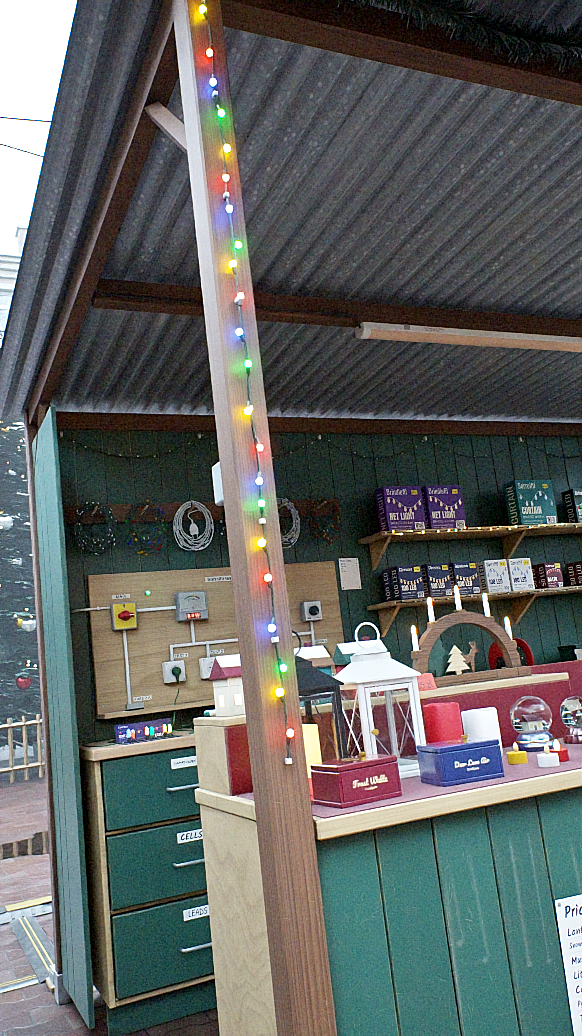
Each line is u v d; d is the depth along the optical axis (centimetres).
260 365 143.7
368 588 403.2
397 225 261.7
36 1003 317.4
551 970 145.8
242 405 140.8
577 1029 145.2
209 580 367.0
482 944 141.4
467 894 142.2
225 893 171.1
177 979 283.4
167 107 199.6
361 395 396.4
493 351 366.2
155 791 292.5
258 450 139.2
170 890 288.1
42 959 364.4
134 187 208.6
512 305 327.3
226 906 170.8
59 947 316.3
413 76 200.4
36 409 335.2
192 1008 289.0
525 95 211.3
